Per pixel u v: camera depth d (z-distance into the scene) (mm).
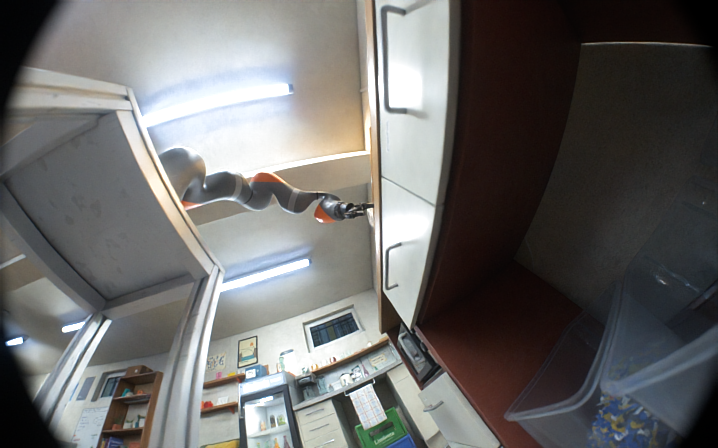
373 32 226
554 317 387
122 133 125
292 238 1942
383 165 348
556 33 173
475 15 119
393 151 300
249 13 810
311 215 1919
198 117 1021
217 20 737
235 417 1273
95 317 159
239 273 1820
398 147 283
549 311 407
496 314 440
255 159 1401
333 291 2674
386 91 209
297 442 909
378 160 354
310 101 1375
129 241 202
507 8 124
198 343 186
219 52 868
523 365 305
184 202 458
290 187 876
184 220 247
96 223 156
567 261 453
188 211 1129
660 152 169
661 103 137
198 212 1176
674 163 146
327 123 1536
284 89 1161
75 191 119
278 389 1276
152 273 246
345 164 1595
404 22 170
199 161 451
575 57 231
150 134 872
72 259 138
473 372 321
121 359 1333
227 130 1181
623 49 160
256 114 1233
